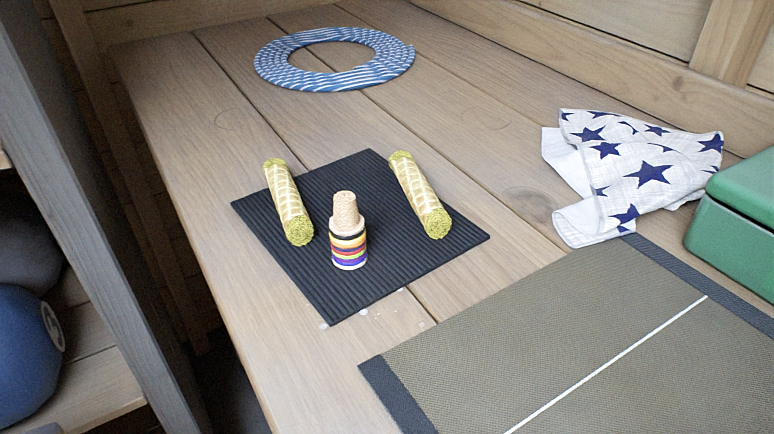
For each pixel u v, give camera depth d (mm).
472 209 532
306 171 593
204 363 1459
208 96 753
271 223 513
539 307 424
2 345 663
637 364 379
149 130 677
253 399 1367
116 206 931
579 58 742
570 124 661
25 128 487
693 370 374
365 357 393
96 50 930
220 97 749
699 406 352
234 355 1478
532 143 630
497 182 568
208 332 1544
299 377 381
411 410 353
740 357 382
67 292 921
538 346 394
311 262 468
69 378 781
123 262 679
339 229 436
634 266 458
